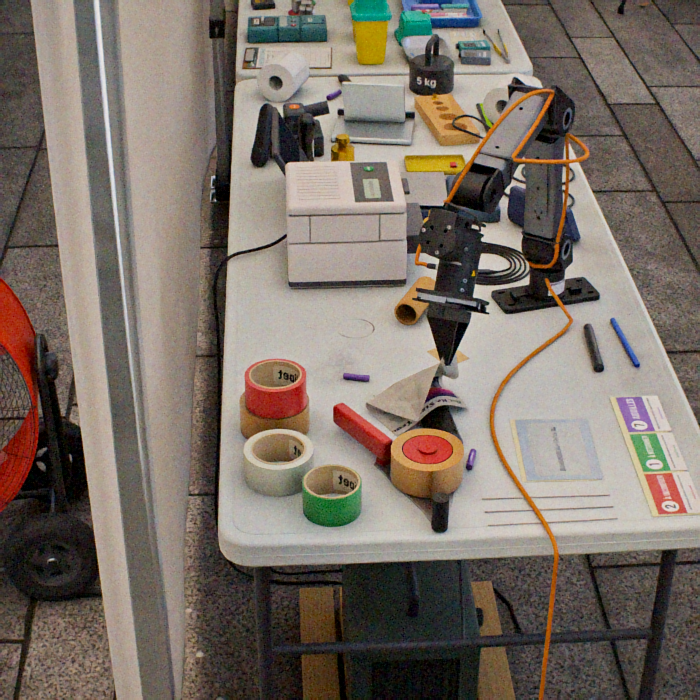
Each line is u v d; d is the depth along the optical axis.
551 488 2.151
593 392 2.375
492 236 2.855
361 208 2.590
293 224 2.599
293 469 2.116
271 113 2.971
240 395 2.367
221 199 4.687
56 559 2.986
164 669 1.814
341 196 2.618
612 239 2.848
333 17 4.010
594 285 2.686
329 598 2.963
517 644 2.343
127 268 1.521
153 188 2.565
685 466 2.193
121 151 1.452
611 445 2.246
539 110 2.307
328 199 2.608
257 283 2.689
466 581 2.673
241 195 3.014
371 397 2.362
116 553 1.794
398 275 2.663
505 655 2.816
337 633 2.937
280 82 3.489
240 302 2.628
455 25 3.928
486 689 2.735
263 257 2.777
